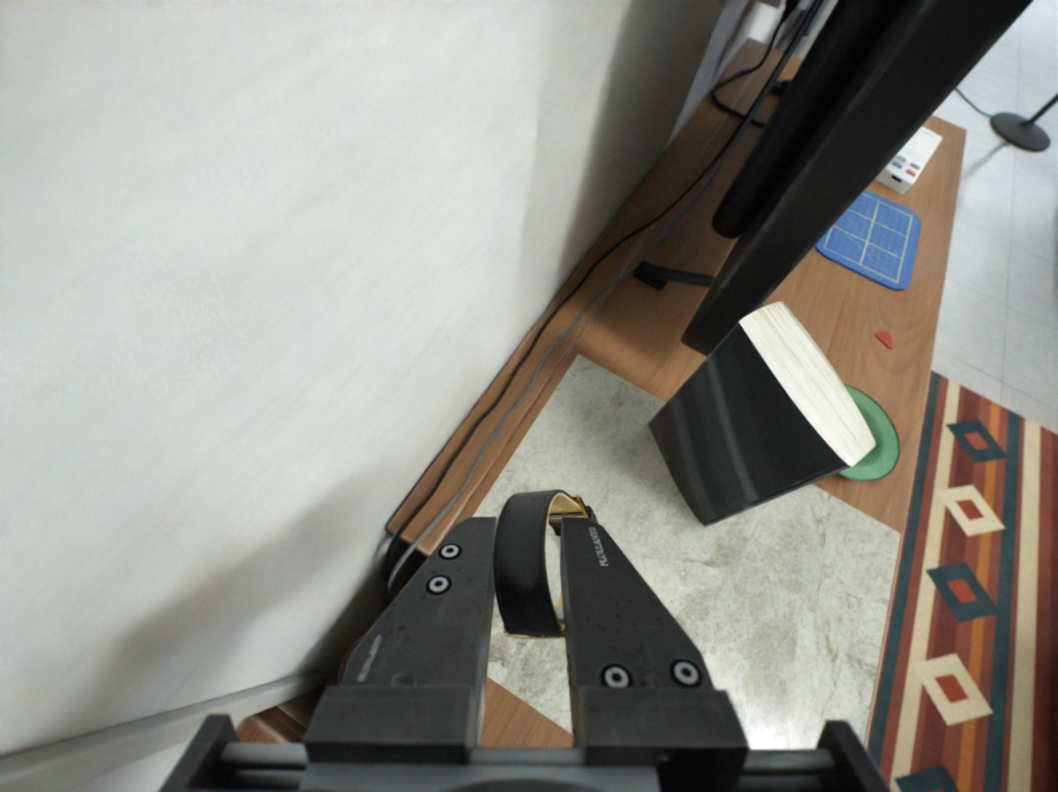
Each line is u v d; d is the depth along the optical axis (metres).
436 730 0.096
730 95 0.748
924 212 0.666
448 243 0.232
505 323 0.401
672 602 0.384
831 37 0.312
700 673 0.115
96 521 0.130
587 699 0.102
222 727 0.102
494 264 0.304
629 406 0.464
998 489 1.112
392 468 0.334
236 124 0.107
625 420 0.457
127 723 0.192
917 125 0.235
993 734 0.866
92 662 0.157
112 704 0.180
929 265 0.614
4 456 0.099
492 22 0.172
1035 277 1.495
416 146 0.170
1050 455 1.175
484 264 0.289
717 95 0.744
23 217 0.082
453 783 0.093
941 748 0.847
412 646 0.122
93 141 0.085
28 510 0.110
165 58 0.088
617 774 0.095
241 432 0.166
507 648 0.356
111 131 0.087
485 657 0.136
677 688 0.105
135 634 0.171
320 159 0.134
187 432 0.143
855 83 0.276
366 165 0.152
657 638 0.125
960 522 1.060
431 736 0.095
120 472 0.128
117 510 0.134
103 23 0.078
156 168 0.097
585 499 0.416
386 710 0.100
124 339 0.110
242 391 0.156
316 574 0.307
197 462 0.154
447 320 0.283
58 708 0.154
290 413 0.187
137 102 0.088
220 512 0.179
